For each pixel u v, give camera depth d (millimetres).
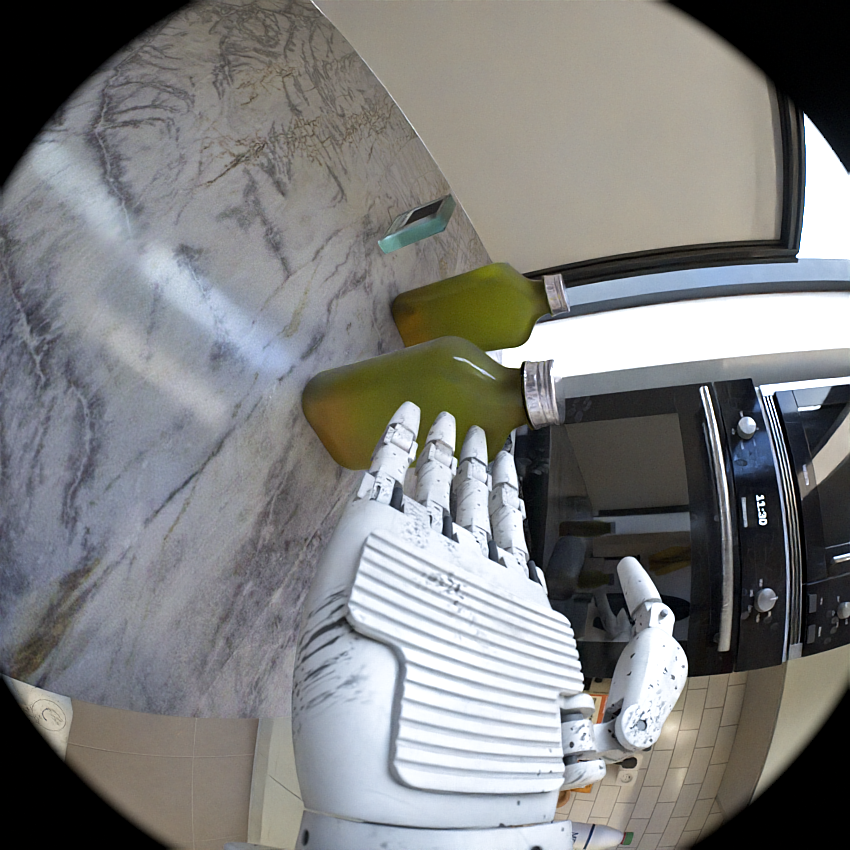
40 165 69
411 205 447
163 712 127
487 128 461
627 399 709
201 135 171
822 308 492
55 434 111
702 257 524
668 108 318
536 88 371
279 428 248
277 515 238
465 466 163
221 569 193
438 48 331
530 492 731
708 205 448
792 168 256
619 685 81
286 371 257
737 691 606
